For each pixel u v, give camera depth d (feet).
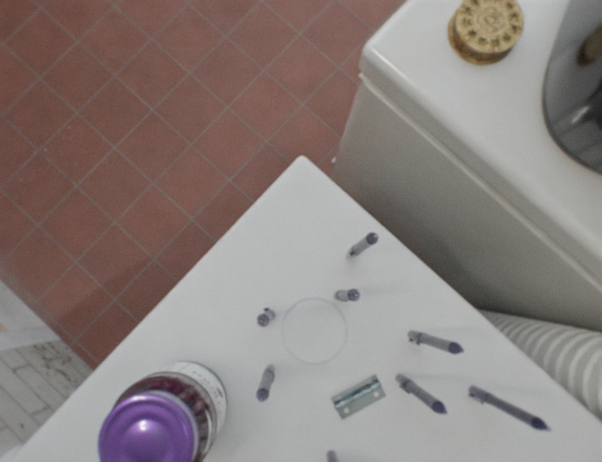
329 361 1.590
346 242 1.631
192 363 1.519
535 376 1.586
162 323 1.601
